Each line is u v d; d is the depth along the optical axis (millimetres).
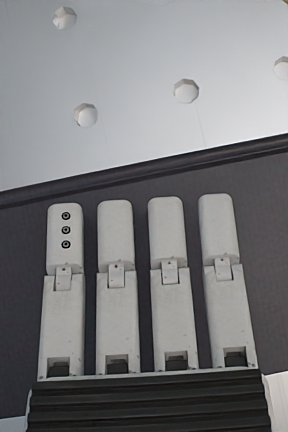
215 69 372
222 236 290
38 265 361
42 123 380
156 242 290
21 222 362
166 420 219
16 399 360
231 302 270
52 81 380
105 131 376
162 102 374
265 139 353
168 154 373
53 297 276
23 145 381
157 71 375
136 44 376
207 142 371
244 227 351
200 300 352
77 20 380
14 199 365
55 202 361
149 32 376
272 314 348
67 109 379
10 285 362
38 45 382
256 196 351
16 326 361
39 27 382
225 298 271
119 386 231
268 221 350
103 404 226
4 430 377
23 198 365
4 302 362
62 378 240
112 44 378
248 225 351
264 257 350
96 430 215
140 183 357
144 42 376
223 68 371
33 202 362
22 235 362
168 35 375
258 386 226
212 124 371
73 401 226
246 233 351
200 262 353
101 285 279
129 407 225
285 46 368
